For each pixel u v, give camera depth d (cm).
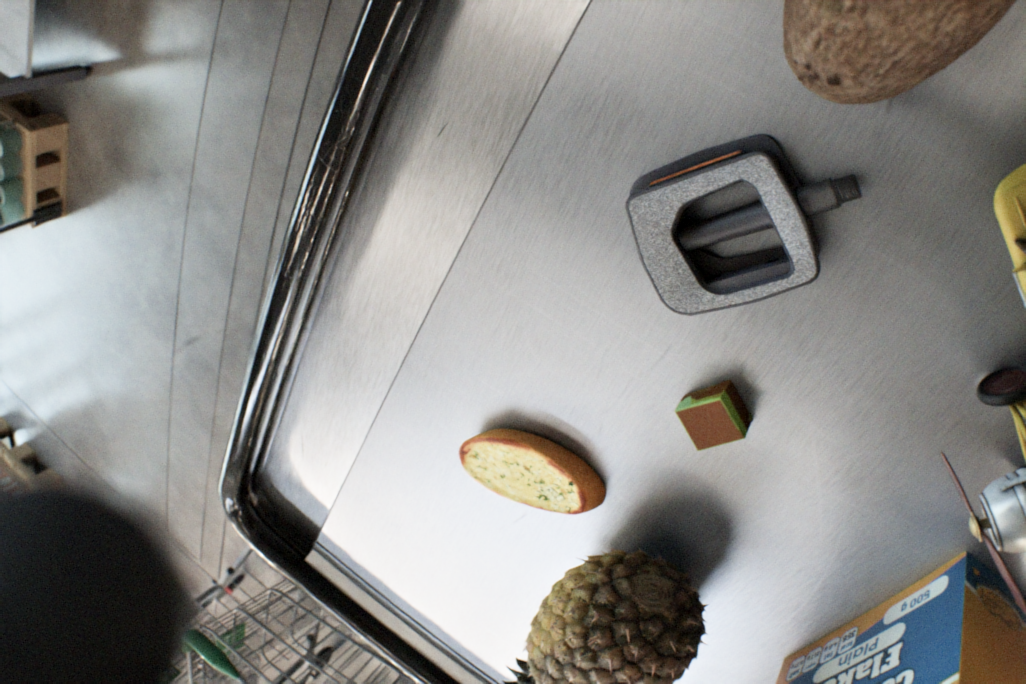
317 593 76.8
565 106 42.9
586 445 53.3
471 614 69.6
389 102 49.1
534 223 47.5
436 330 55.6
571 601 48.5
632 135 41.7
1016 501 28.9
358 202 55.7
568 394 52.1
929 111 33.0
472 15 44.5
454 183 50.7
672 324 45.7
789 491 46.5
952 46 26.1
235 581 274.2
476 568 65.9
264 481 80.0
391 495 67.2
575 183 44.9
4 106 209.2
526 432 55.3
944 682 33.3
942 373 38.2
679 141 40.5
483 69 45.9
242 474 74.1
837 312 40.1
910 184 35.1
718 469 48.6
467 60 46.1
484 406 56.5
